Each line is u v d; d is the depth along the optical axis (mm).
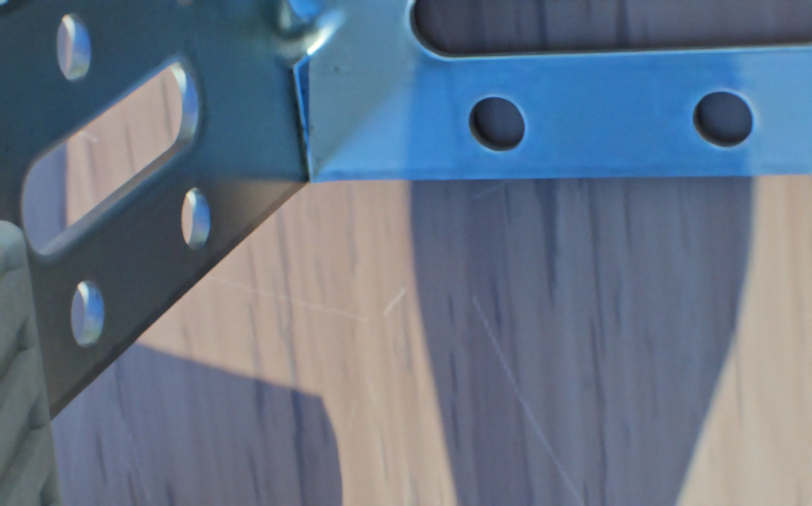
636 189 208
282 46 209
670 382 214
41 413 140
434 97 209
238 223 202
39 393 140
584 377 216
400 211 216
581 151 206
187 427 233
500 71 206
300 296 223
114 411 235
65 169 227
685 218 207
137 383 233
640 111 203
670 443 216
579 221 211
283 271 223
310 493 231
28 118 168
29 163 168
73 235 175
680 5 200
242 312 226
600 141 205
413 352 221
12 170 166
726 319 210
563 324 215
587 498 221
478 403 221
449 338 220
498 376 219
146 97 221
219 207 198
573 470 220
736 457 214
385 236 218
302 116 214
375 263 219
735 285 208
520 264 214
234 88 201
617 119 204
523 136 207
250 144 204
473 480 224
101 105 179
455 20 208
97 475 239
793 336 208
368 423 226
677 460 216
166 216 189
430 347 221
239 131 202
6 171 165
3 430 132
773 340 209
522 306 216
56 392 172
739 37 200
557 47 206
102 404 235
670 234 208
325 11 209
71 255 174
